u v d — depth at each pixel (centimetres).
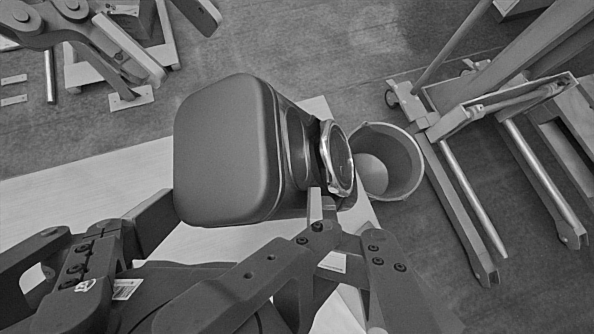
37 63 129.3
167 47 130.7
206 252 32.1
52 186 33.8
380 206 114.5
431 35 148.0
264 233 33.2
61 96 124.1
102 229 10.3
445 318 30.4
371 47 143.0
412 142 100.3
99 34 12.5
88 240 9.6
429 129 106.3
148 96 125.7
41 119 119.8
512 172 122.9
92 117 121.4
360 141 110.6
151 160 35.5
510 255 110.5
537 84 96.6
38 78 126.6
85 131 119.0
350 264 9.3
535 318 103.0
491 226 99.3
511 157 125.5
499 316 102.6
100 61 99.9
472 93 95.0
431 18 152.2
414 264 107.4
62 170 34.5
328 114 39.2
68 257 7.9
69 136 117.8
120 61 12.9
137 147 36.0
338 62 138.6
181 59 134.3
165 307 5.7
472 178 121.0
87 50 93.8
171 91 127.9
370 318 7.6
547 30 68.5
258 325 6.1
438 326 5.8
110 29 12.4
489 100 95.4
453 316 30.5
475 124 130.4
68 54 127.2
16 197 33.1
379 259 7.9
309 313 8.6
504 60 81.0
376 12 151.6
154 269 8.1
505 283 106.7
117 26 12.5
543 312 103.9
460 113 89.3
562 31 65.6
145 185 34.4
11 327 6.3
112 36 12.4
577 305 105.4
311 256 8.1
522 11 148.0
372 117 128.8
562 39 68.9
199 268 8.1
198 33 140.2
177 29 140.4
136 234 11.6
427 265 107.5
